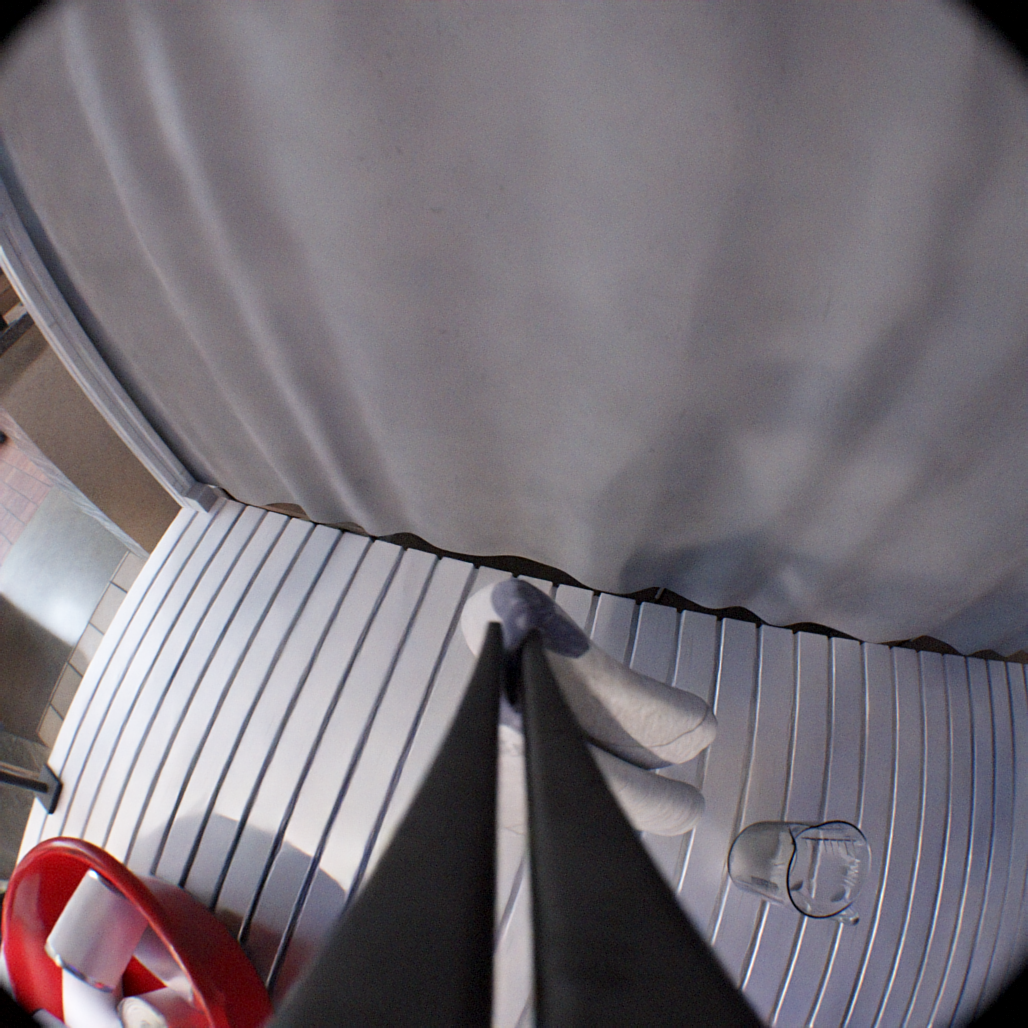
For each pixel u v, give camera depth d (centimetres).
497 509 46.9
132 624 52.1
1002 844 21.7
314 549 57.7
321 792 39.0
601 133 16.0
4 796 53.4
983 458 20.4
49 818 32.5
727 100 12.4
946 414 19.2
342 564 55.9
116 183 21.9
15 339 64.2
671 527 39.7
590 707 14.4
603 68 13.3
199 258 28.0
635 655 45.8
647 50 11.8
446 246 24.2
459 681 45.9
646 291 21.8
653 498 35.5
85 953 14.0
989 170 8.6
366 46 13.9
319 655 48.6
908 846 27.0
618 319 24.0
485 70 15.0
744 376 25.4
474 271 25.5
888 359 19.2
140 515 122.7
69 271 31.9
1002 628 31.4
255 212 24.1
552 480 40.1
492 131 17.8
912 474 23.6
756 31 9.3
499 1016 24.3
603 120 15.4
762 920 27.2
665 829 19.5
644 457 32.0
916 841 27.4
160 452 55.9
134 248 28.6
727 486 33.6
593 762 6.1
